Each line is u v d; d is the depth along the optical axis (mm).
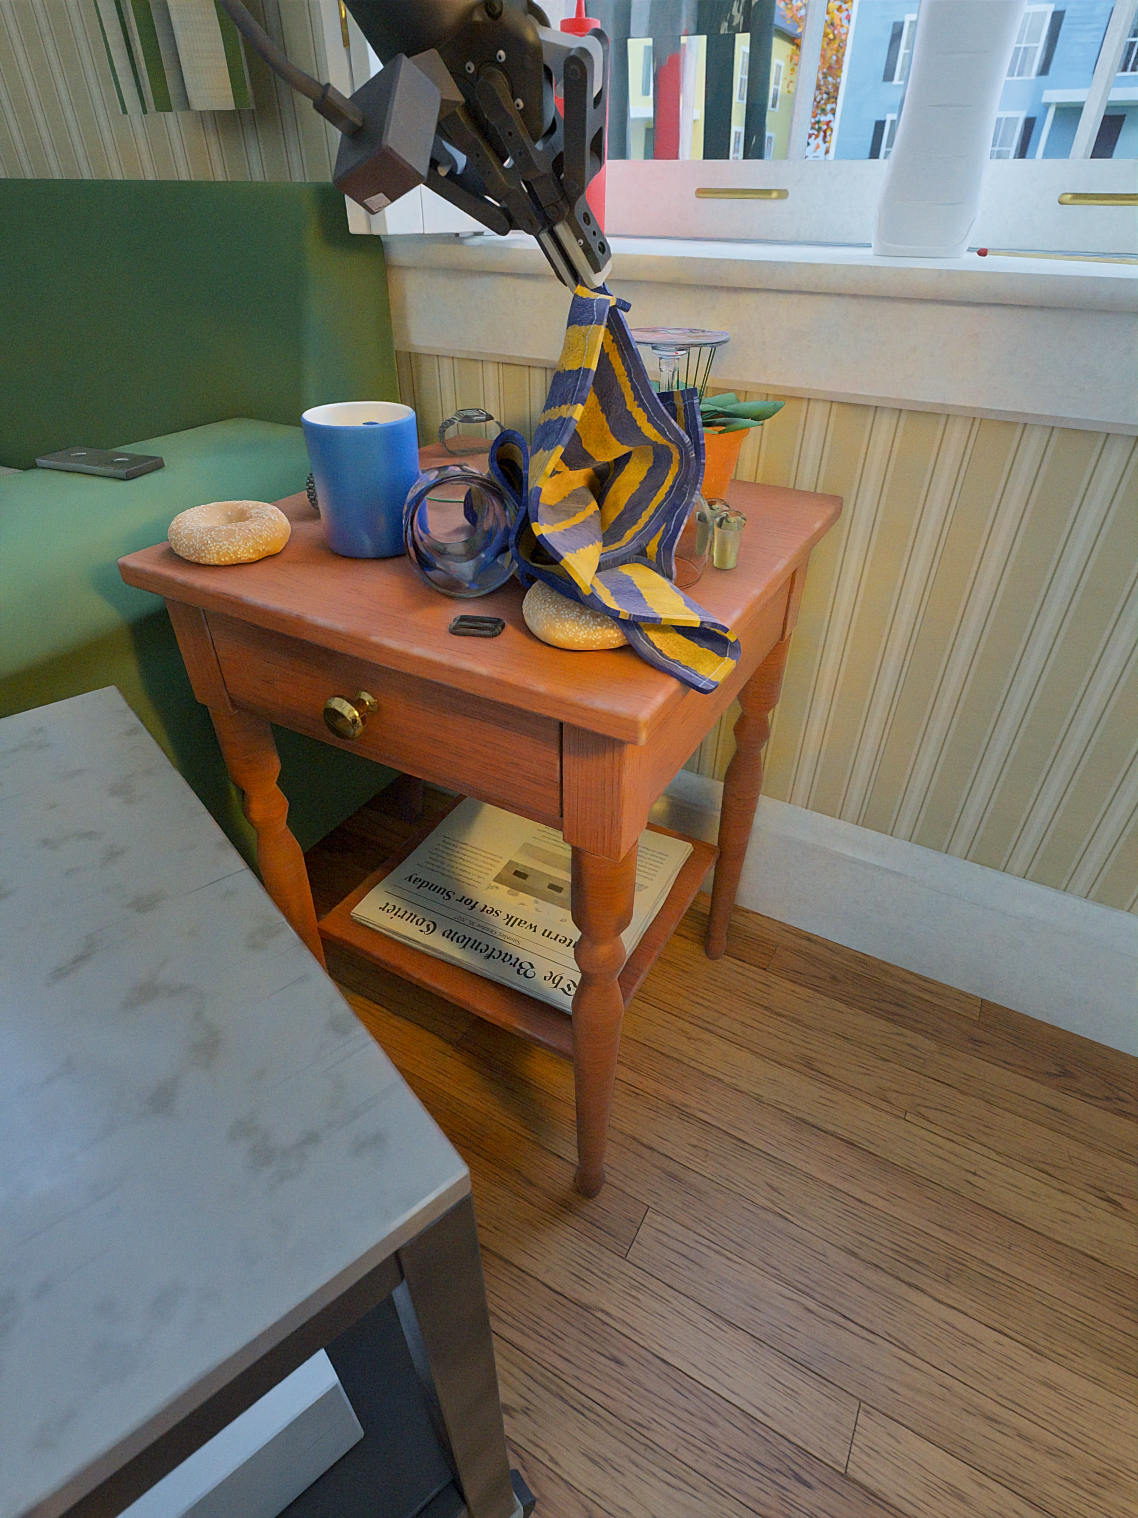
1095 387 653
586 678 454
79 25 963
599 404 492
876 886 1020
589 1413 677
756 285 717
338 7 621
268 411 849
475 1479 458
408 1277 286
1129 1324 734
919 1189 832
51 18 977
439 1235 285
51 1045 315
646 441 489
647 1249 782
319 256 782
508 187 408
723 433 603
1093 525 718
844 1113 899
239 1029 321
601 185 784
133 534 666
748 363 773
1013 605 785
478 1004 775
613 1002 630
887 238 678
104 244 887
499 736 511
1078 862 889
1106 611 748
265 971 345
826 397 761
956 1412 680
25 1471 211
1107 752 813
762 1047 967
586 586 429
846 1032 986
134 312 897
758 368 771
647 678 455
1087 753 823
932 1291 755
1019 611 785
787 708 970
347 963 1065
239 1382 246
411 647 485
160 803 438
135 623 692
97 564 644
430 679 489
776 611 721
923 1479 644
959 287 642
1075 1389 694
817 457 803
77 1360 231
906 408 734
